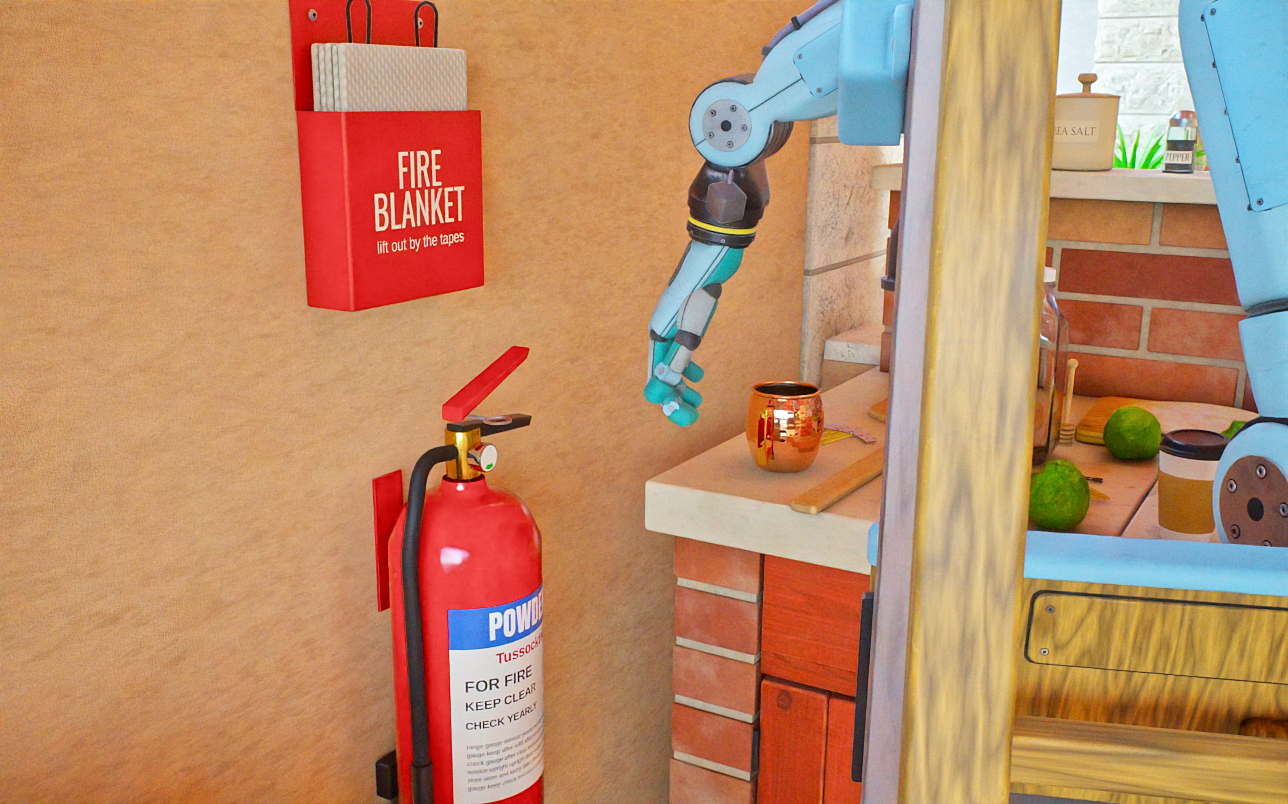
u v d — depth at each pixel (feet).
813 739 4.702
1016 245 1.379
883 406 5.690
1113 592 2.366
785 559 4.601
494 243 4.421
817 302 6.930
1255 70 2.619
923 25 1.831
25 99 2.851
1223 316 5.670
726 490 4.581
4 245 2.856
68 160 2.964
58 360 3.013
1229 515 2.690
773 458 4.747
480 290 4.389
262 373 3.575
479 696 3.847
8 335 2.894
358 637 4.086
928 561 1.425
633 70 5.051
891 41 2.277
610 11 4.850
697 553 4.782
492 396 4.534
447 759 3.898
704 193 3.427
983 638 1.420
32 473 2.995
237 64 3.350
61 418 3.042
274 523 3.695
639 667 5.800
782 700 4.736
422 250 3.808
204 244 3.338
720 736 4.902
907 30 2.189
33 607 3.047
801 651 4.648
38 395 2.981
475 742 3.882
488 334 4.463
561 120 4.668
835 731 4.646
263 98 3.442
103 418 3.143
